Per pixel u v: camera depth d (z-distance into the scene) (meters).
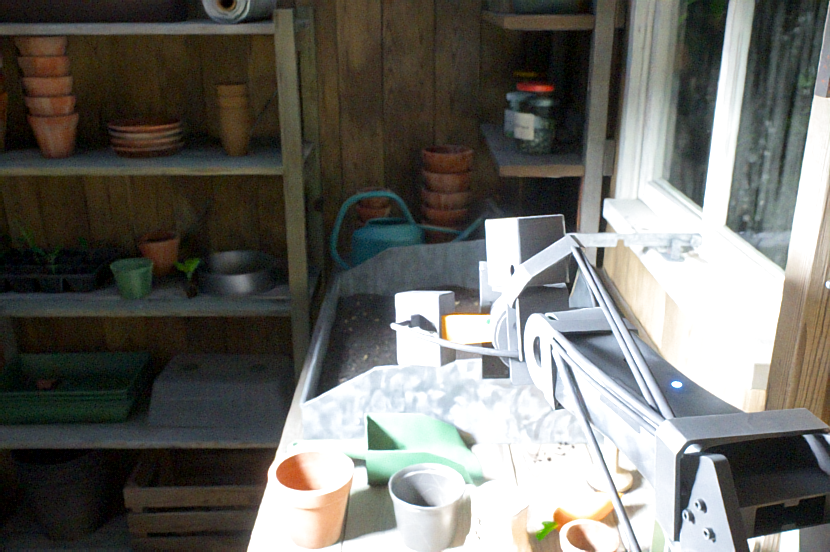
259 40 2.061
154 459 2.487
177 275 2.118
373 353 1.574
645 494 1.155
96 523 2.276
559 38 1.996
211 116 2.127
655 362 0.519
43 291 2.008
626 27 1.513
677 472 0.389
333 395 1.255
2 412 2.067
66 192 2.199
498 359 0.765
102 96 2.110
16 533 2.275
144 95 2.109
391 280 1.844
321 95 2.108
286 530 1.080
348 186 2.191
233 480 2.229
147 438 2.032
